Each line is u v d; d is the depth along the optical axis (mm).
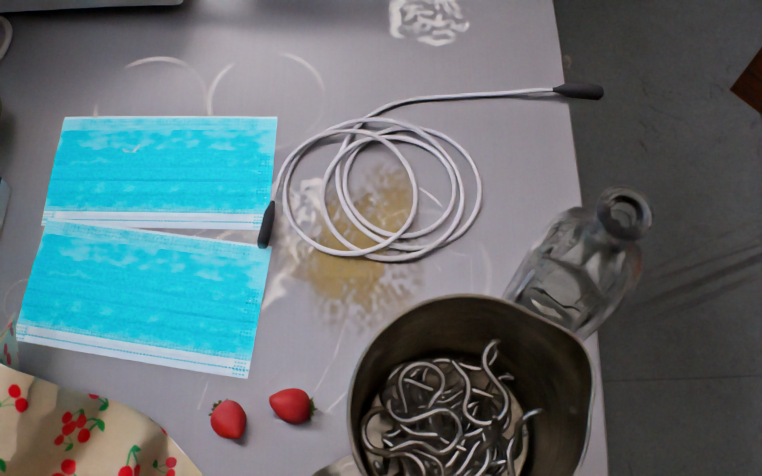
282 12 596
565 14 1741
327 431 465
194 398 471
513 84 573
